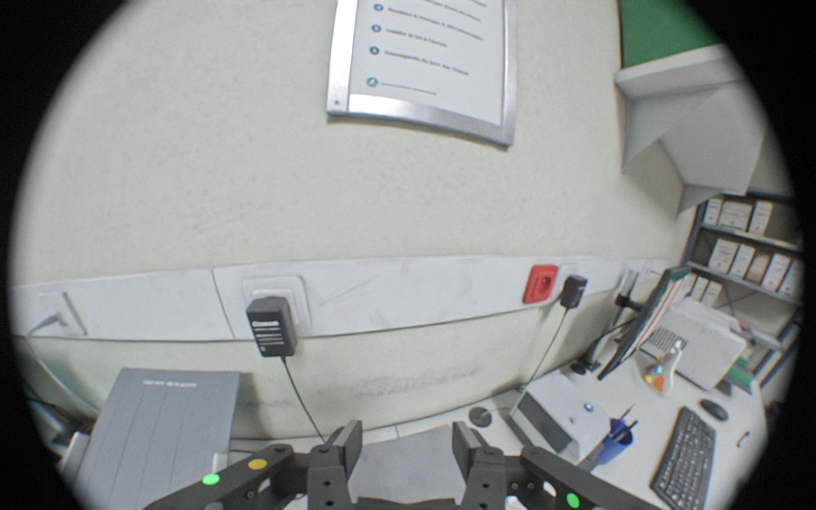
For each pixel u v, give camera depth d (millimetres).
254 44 123
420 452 364
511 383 536
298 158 195
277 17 115
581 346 630
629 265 498
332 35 143
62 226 95
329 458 63
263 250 222
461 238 294
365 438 391
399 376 374
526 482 54
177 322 195
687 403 330
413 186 246
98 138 89
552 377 394
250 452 304
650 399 396
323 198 222
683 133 266
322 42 144
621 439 275
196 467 124
